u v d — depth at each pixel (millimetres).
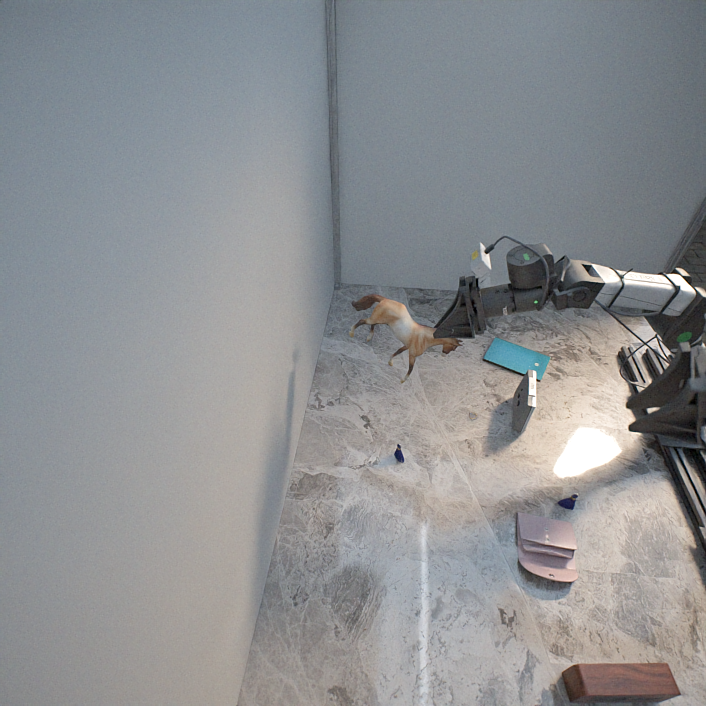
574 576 852
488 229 1349
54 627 287
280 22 671
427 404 1169
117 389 334
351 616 819
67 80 261
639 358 1285
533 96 1095
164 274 390
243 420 644
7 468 241
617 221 1286
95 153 290
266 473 801
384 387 1211
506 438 1093
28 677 268
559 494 988
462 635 797
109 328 319
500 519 948
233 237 547
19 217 236
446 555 896
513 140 1169
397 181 1280
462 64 1066
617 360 1280
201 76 430
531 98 1098
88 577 317
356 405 1168
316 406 1166
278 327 804
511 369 1245
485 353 1303
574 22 987
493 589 850
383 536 923
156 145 361
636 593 844
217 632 603
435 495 987
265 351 731
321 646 786
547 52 1030
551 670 760
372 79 1109
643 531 928
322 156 1110
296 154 838
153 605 417
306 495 989
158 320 386
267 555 858
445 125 1163
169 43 368
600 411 1150
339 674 757
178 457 445
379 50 1065
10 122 226
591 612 822
